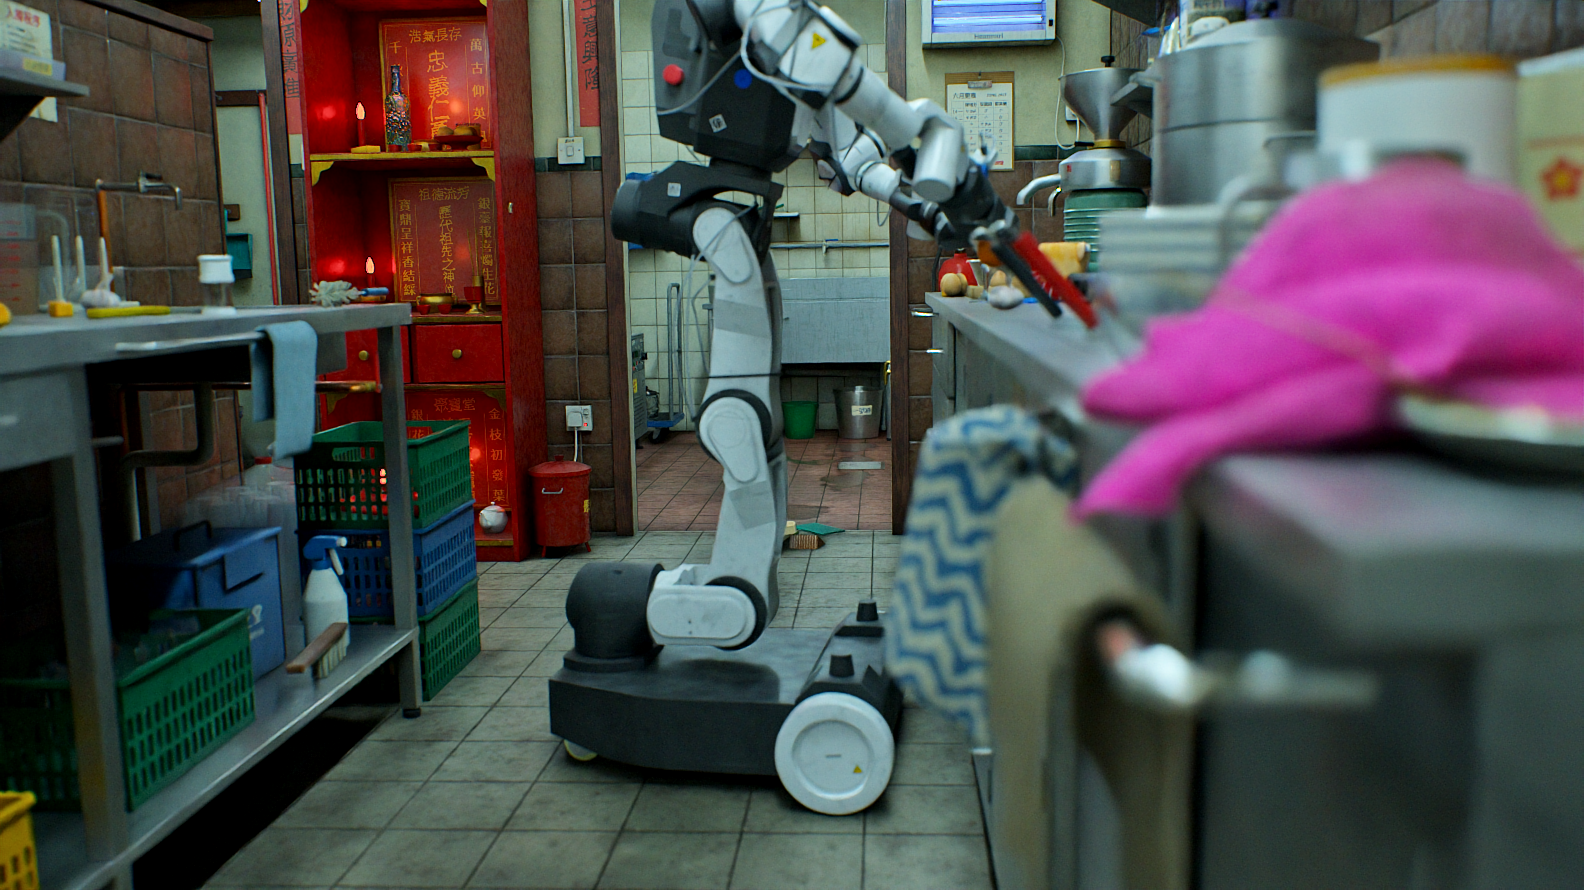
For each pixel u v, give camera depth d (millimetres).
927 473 914
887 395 6737
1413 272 517
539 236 4337
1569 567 341
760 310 2271
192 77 2926
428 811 2196
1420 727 433
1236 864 662
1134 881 506
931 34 4064
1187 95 1746
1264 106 1683
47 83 2124
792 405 6850
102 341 1566
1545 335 488
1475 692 354
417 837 2095
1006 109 4179
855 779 2143
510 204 3988
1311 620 542
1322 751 530
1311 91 1672
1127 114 3015
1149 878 494
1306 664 390
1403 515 372
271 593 2371
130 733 1755
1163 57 1793
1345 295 522
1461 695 402
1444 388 488
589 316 4363
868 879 1922
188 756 1899
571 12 4231
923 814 2147
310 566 2738
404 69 4260
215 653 1980
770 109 2185
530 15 4241
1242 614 647
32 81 2086
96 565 1581
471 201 4305
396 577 2621
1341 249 554
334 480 2712
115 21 2633
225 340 1774
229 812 2207
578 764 2393
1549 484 417
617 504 4432
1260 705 386
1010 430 787
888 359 6684
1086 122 3056
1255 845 628
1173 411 569
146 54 2743
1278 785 590
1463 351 477
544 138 4292
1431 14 1730
